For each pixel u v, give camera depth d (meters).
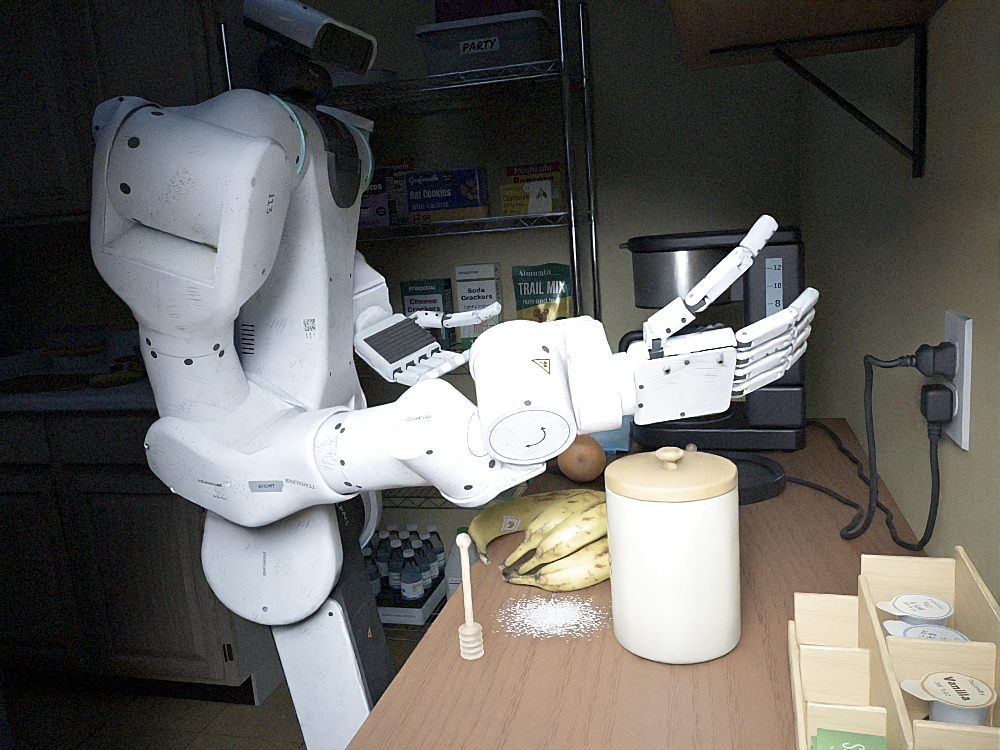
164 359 0.763
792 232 1.143
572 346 0.669
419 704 0.641
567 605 0.783
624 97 2.222
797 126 2.127
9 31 2.300
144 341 0.765
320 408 0.907
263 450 0.765
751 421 1.212
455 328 2.479
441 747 0.585
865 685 0.580
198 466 0.781
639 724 0.594
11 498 2.245
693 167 2.213
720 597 0.659
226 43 2.113
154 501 2.125
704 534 0.643
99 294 2.784
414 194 2.133
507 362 0.657
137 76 2.226
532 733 0.593
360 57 0.916
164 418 0.793
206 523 0.913
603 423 0.654
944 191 0.759
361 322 1.043
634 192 2.265
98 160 0.675
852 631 0.649
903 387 0.955
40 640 2.318
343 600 0.977
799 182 2.129
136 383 2.266
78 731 2.229
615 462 0.714
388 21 2.346
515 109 2.303
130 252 0.708
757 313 1.179
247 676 2.232
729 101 2.157
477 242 2.408
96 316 2.805
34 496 2.225
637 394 0.664
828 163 1.557
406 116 2.388
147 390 2.135
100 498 2.171
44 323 2.867
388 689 0.665
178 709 2.298
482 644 0.709
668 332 0.622
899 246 0.957
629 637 0.683
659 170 2.237
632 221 2.282
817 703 0.519
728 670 0.655
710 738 0.572
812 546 0.878
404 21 2.334
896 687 0.487
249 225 0.690
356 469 0.718
